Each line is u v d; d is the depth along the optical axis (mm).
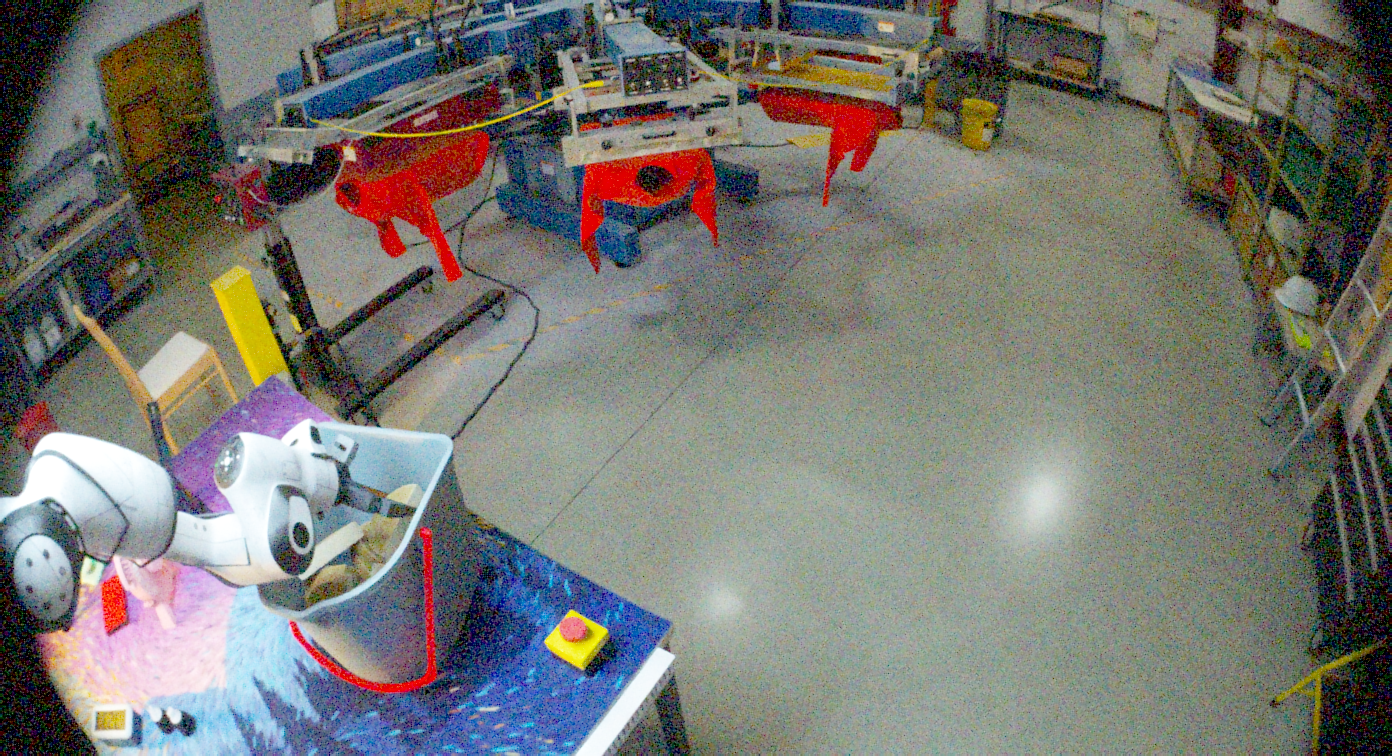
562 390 2755
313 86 3034
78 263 3335
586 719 847
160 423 918
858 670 1729
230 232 4567
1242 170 3675
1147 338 2902
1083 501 2140
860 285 3319
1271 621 1560
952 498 2213
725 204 4116
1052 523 2080
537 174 3795
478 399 2725
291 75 3009
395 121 2265
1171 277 3388
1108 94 6843
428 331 3148
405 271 3664
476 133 2785
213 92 4095
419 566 828
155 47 5143
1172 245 3730
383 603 765
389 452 968
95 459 386
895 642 1791
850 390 2691
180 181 6270
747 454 2435
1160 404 2511
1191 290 3272
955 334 2970
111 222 3186
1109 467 2255
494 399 2722
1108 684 1559
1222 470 2160
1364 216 1757
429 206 2639
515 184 4015
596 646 896
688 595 1967
